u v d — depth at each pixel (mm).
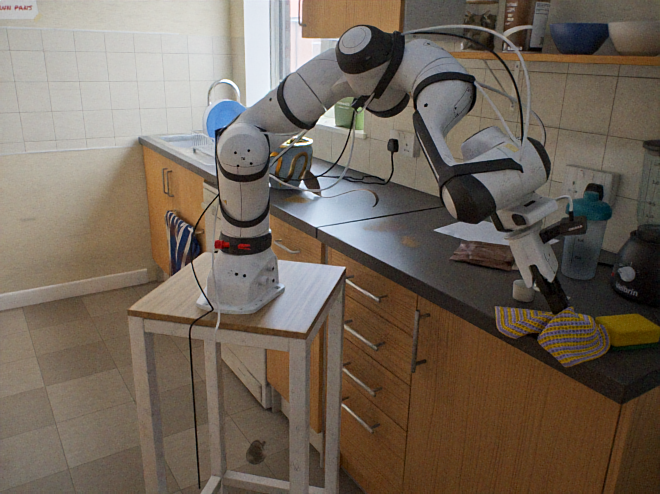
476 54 1583
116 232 3398
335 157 2669
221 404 1729
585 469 1076
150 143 3101
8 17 2810
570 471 1106
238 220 1262
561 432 1109
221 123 2836
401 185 2269
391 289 1507
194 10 3275
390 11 1696
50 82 2988
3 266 3120
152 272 3592
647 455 1066
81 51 3025
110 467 2016
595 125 1550
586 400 1049
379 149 2375
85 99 3101
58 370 2601
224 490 1825
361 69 1106
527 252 1017
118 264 3461
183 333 1226
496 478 1283
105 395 2426
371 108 1223
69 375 2565
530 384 1156
